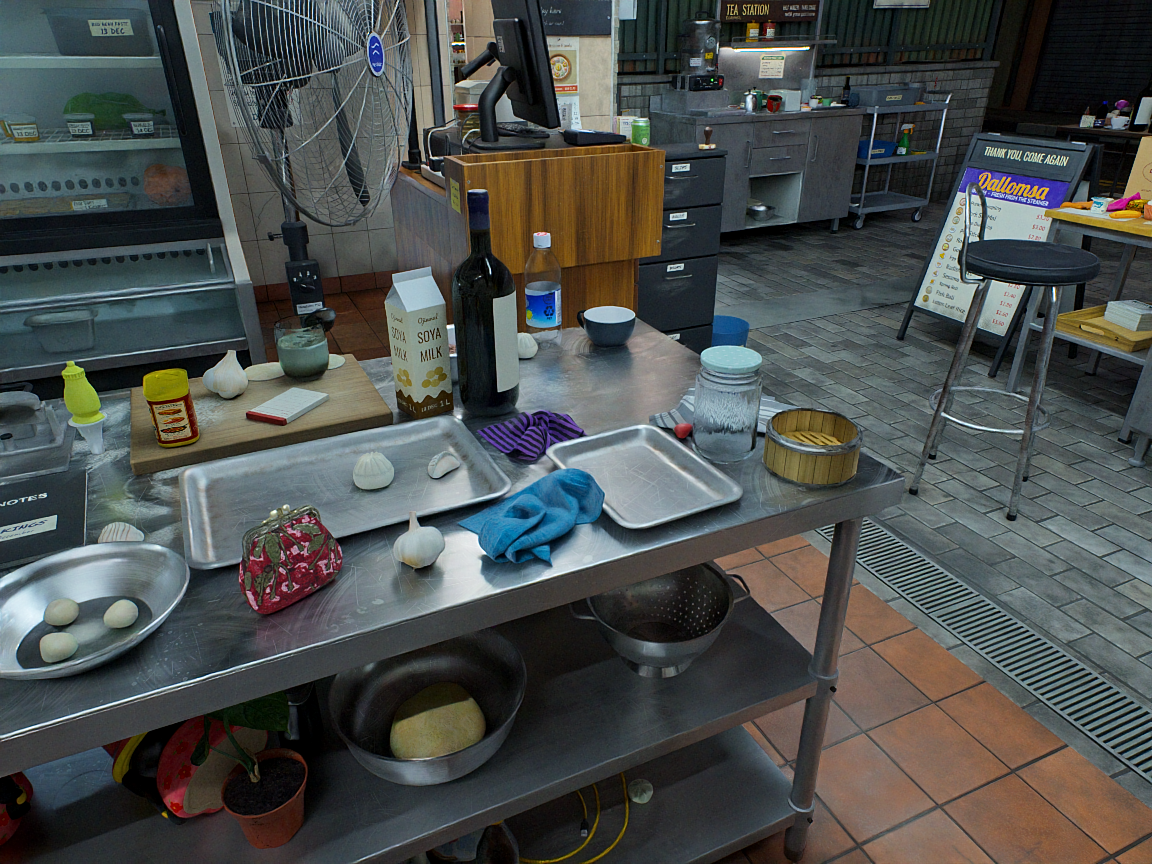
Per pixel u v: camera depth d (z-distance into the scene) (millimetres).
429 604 876
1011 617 2114
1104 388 3442
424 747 1111
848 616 2119
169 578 879
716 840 1384
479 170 1939
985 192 3606
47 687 773
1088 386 3458
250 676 803
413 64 4426
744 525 1021
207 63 4032
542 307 1532
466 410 1325
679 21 5588
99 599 885
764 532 1043
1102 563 2327
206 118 2299
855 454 1092
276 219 4453
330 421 1235
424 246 2415
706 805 1445
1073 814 1594
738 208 5527
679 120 5278
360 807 1089
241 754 1003
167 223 2347
